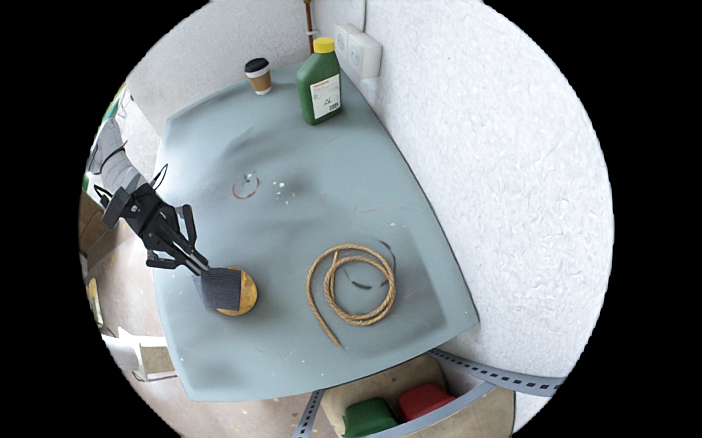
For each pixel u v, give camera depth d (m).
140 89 0.462
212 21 0.399
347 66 0.545
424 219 0.416
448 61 0.214
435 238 0.404
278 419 0.928
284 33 0.607
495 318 0.304
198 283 0.343
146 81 0.452
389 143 0.475
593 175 0.089
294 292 0.374
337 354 0.339
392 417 0.438
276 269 0.387
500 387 0.239
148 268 1.217
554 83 0.089
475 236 0.318
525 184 0.190
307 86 0.385
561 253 0.156
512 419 0.201
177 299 0.362
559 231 0.155
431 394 0.489
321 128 0.491
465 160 0.282
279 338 0.347
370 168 0.453
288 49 0.690
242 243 0.402
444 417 0.233
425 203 0.427
